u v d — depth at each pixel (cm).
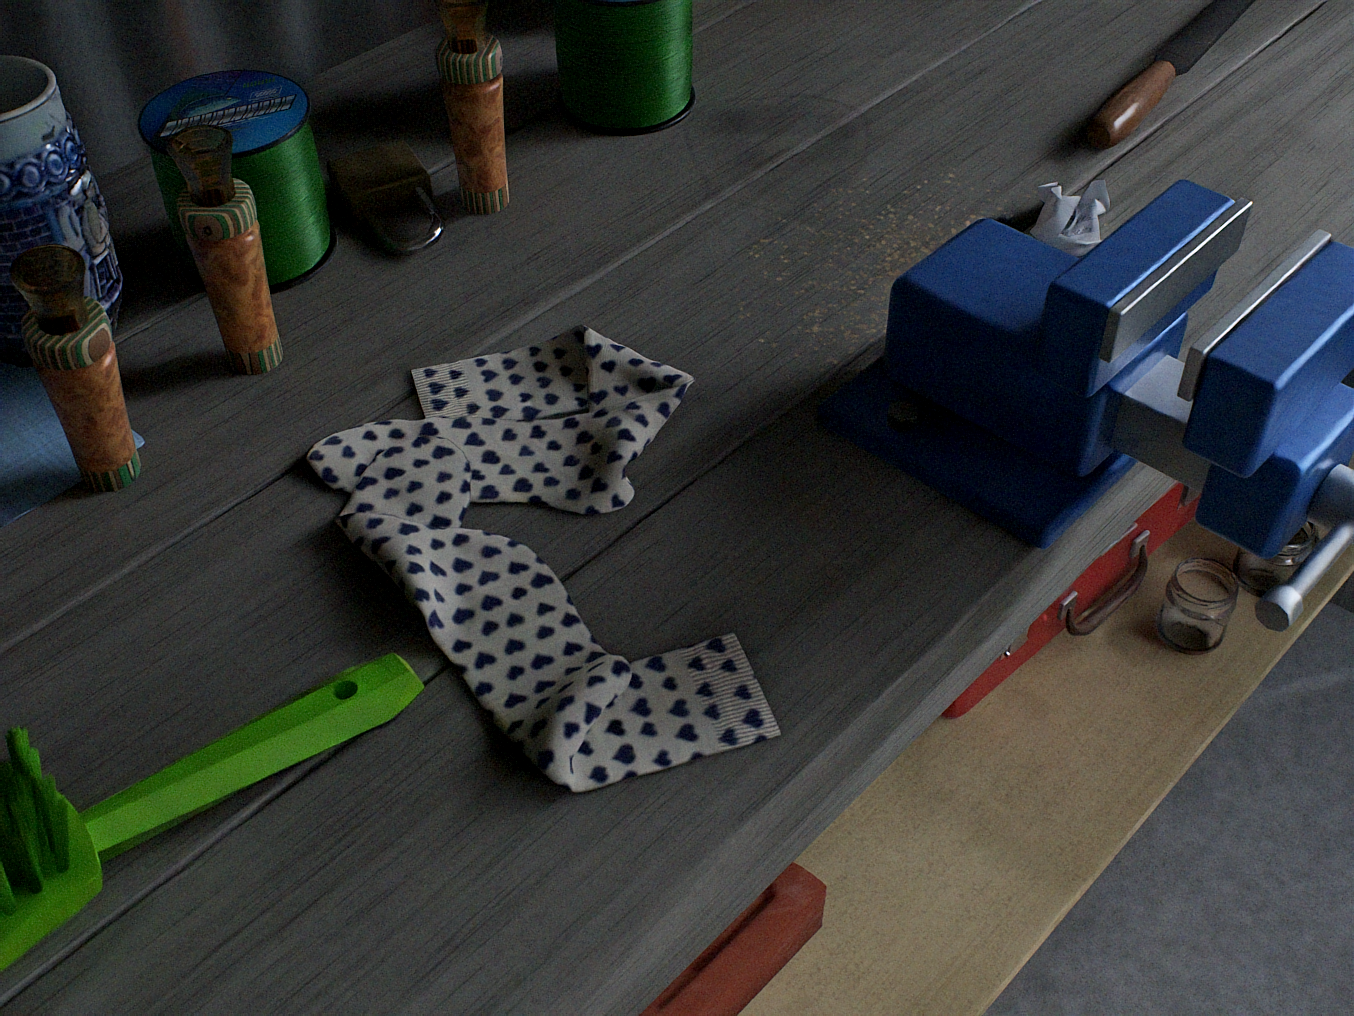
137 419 77.6
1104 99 99.0
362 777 61.9
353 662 66.2
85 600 69.4
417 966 56.0
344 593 69.1
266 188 81.0
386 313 83.7
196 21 99.8
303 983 55.6
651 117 96.1
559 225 89.5
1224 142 95.2
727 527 71.8
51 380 67.5
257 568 70.2
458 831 60.1
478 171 88.1
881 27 106.1
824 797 65.3
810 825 73.2
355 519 70.6
